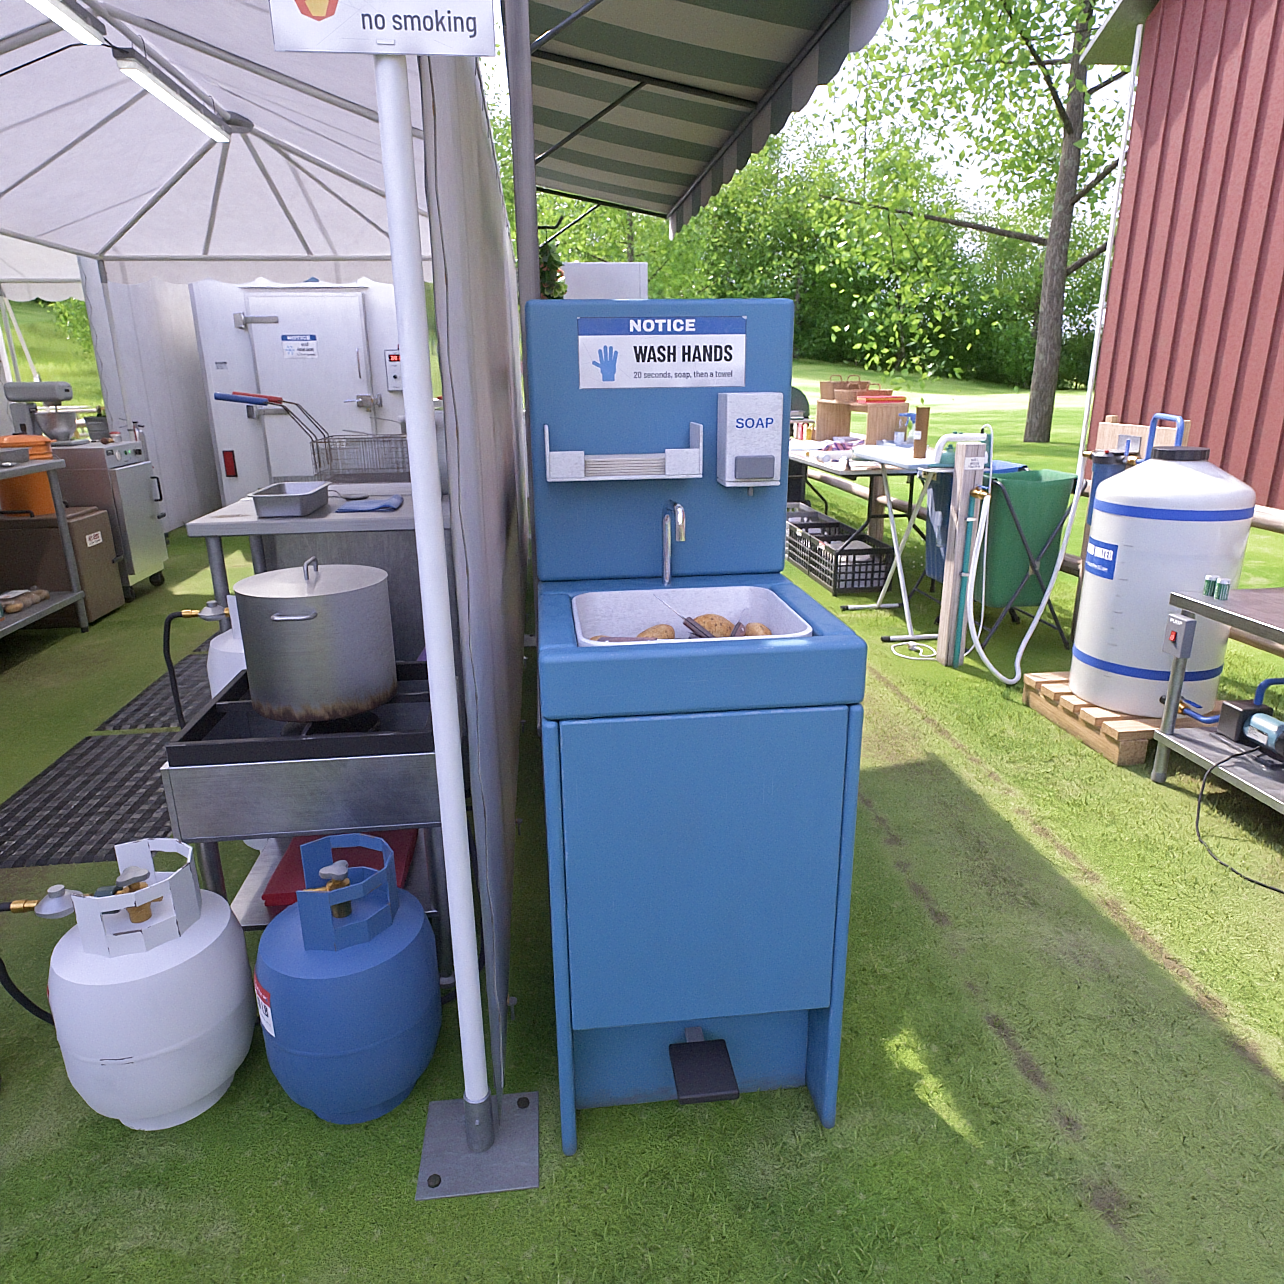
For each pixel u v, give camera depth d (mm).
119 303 6806
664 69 2195
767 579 1637
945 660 3891
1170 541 2795
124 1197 1413
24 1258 1315
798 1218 1363
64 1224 1369
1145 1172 1433
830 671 1260
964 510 3693
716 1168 1450
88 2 3270
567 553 1621
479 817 1387
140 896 1424
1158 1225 1344
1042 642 4224
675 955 1375
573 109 2681
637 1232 1344
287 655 1702
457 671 2611
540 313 1493
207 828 1702
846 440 6389
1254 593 2608
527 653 4160
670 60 2129
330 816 1723
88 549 4691
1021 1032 1737
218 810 1693
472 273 1784
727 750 1279
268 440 7888
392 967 1457
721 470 1563
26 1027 1788
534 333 1501
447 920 1847
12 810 2681
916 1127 1524
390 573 2949
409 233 1061
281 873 1925
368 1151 1491
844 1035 1738
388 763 1704
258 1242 1336
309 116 4146
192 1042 1476
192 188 5521
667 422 1571
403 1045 1494
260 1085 1634
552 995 1861
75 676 3919
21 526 4511
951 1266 1287
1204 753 2587
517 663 3303
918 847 2420
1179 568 2806
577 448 1567
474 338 1730
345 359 7760
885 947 2002
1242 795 2690
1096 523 3013
